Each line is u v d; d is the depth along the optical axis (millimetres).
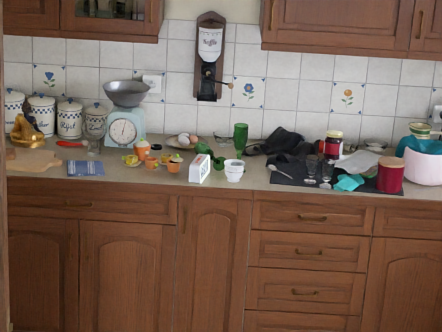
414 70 4187
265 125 4284
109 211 3815
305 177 3893
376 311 3970
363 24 3777
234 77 4205
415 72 4190
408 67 4182
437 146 3962
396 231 3825
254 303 3949
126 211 3815
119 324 3993
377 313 3974
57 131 4202
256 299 3942
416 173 3867
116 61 4183
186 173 3865
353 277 3903
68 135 4156
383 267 3896
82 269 3898
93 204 3789
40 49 4166
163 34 4138
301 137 4176
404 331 3994
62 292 3950
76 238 3848
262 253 3877
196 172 3737
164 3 4093
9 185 3738
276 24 3777
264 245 3860
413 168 3871
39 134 4055
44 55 4175
